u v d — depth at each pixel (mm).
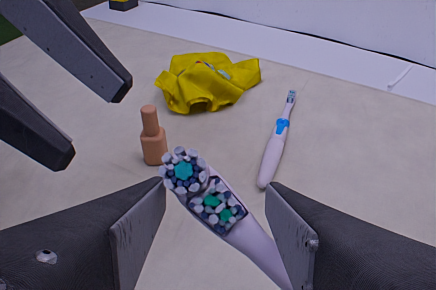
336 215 66
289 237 72
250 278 307
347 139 524
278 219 85
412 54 835
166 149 422
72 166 384
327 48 824
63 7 75
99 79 83
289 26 892
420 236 376
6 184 330
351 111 594
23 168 359
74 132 438
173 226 343
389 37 831
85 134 440
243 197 397
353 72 730
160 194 91
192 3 939
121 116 489
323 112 579
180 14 907
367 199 421
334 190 428
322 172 454
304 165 461
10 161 363
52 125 61
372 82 703
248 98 584
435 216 406
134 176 393
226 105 557
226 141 480
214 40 778
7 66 558
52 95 504
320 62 750
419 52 823
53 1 72
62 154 61
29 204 318
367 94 654
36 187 341
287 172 445
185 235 337
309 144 501
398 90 690
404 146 527
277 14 880
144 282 280
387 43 841
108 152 419
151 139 391
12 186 331
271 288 301
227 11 931
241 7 903
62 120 455
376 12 800
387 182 452
